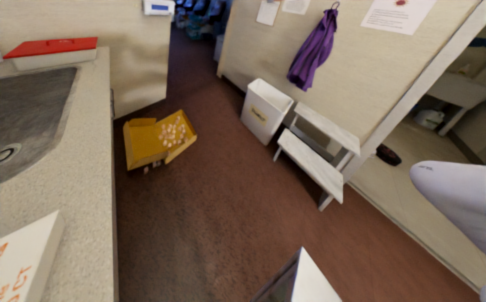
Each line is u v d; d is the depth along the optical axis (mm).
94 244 214
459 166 204
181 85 1803
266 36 1444
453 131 1663
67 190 263
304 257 258
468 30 619
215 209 789
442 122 1833
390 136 1538
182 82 1867
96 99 473
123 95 1097
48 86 584
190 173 930
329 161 1028
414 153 1373
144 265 597
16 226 218
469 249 799
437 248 783
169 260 617
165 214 742
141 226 692
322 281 238
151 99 1311
